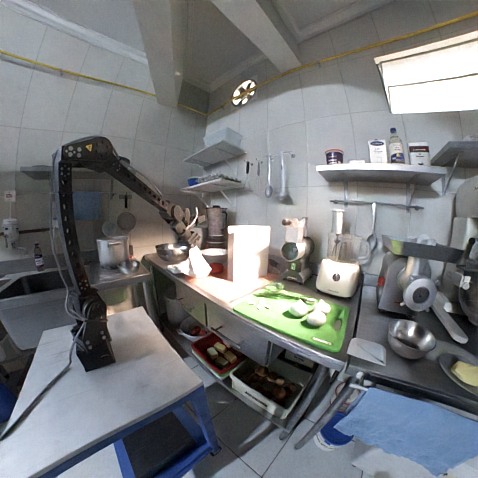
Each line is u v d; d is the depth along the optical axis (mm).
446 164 360
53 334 268
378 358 270
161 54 564
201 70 1156
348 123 707
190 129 1483
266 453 423
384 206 674
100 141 238
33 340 360
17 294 415
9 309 287
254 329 492
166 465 256
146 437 318
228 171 1453
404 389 175
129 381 238
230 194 1467
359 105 621
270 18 415
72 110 602
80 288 249
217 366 869
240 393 706
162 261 1158
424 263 317
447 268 392
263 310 554
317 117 829
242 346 562
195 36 694
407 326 312
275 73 932
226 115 1387
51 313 459
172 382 268
